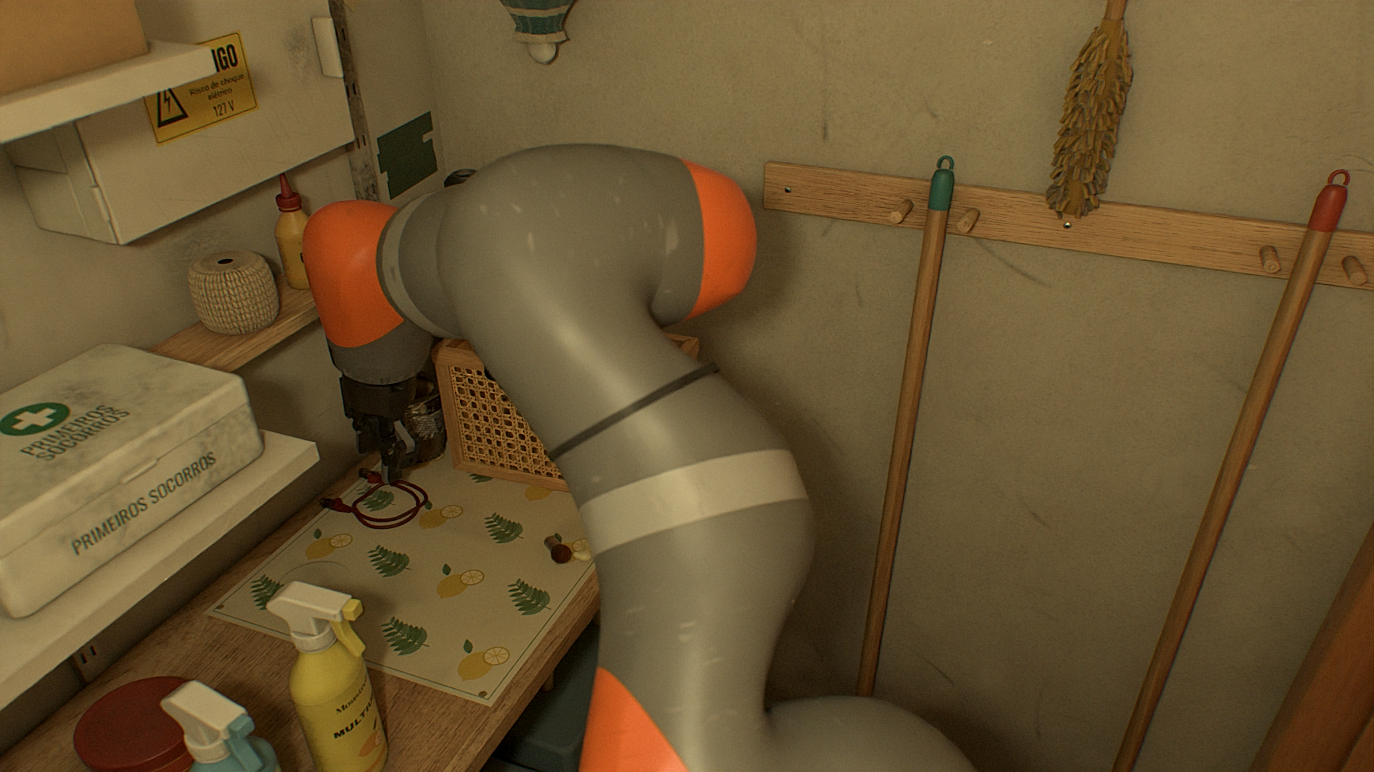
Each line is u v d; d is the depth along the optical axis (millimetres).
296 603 805
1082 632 1411
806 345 1332
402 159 1312
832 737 571
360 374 1056
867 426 1364
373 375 1055
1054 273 1152
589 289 609
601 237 621
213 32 888
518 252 606
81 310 945
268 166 980
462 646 1066
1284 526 1211
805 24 1110
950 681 1559
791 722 586
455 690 1016
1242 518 1226
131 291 990
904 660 1573
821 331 1312
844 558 1507
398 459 1137
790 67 1142
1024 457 1297
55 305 921
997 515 1361
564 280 605
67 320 935
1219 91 992
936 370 1278
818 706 603
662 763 544
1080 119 999
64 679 1022
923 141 1129
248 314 1010
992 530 1377
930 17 1057
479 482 1307
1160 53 993
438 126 1366
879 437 1366
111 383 751
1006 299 1191
